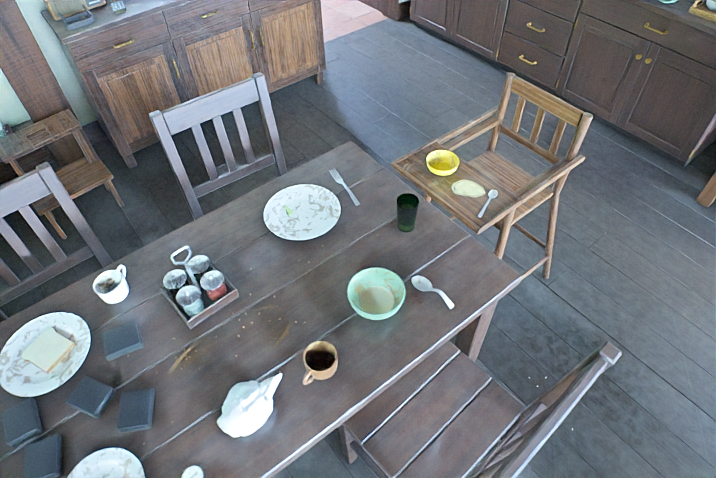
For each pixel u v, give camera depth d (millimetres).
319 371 1085
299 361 1174
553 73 3031
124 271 1326
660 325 2033
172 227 2490
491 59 3462
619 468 1659
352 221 1476
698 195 2548
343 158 1674
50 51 2523
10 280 1483
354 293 1267
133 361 1182
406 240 1420
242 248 1416
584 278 2209
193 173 2766
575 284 2188
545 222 2445
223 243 1431
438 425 1346
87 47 2238
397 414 1370
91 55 2271
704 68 2296
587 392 1850
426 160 1664
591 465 1670
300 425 1070
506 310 2109
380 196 1545
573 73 2917
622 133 2913
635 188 2594
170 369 1166
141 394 1096
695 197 2539
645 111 2663
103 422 1081
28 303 2193
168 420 1083
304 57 3094
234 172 1838
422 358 1191
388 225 1461
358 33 3847
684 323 2034
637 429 1747
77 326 1228
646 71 2543
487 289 1298
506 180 1835
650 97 2599
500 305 2127
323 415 1084
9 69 2218
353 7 4178
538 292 2166
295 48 3007
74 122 2357
